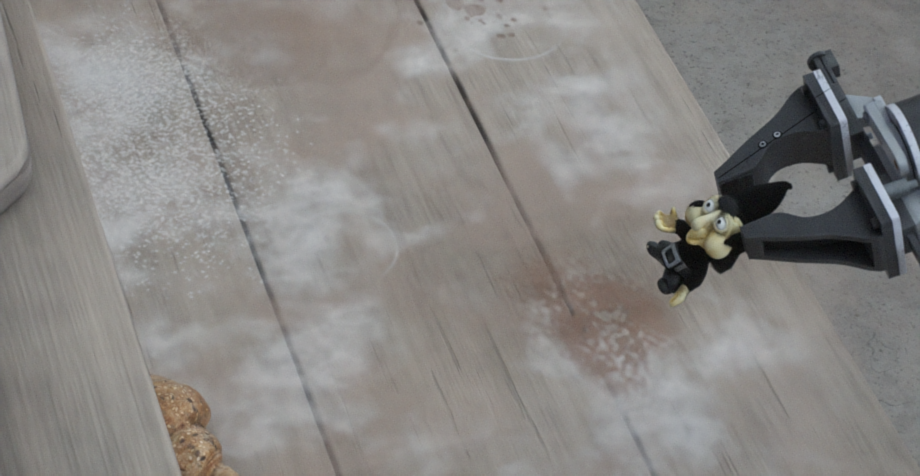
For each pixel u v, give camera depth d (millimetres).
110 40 1705
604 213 1599
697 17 3159
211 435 1396
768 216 1269
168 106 1656
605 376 1489
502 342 1508
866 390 1493
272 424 1448
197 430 1392
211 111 1655
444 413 1461
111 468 788
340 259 1555
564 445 1447
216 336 1499
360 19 1737
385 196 1601
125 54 1695
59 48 1696
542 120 1666
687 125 1670
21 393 810
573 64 1712
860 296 2790
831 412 1478
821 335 1526
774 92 3054
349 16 1739
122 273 1535
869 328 2753
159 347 1490
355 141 1640
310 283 1537
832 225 1253
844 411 1479
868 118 1291
